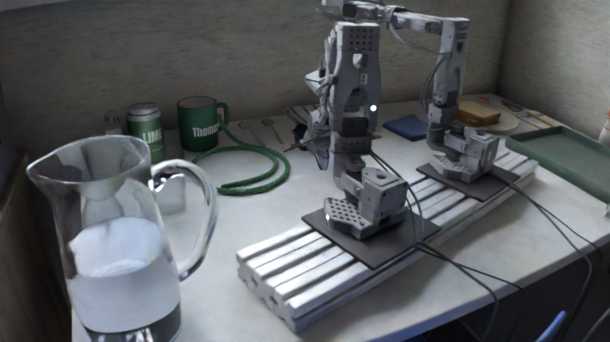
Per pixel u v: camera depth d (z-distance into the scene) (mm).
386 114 1101
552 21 1083
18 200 771
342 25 506
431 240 583
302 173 795
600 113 993
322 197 718
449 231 604
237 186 744
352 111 634
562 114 1115
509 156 786
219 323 463
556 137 987
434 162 715
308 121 694
